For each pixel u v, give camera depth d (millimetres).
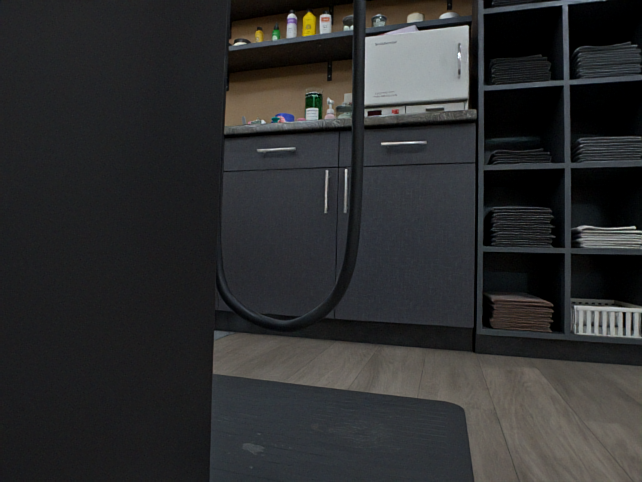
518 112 1736
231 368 1245
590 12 1496
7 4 215
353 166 407
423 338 1602
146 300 325
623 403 1003
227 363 1300
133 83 308
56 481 247
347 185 1612
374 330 1657
